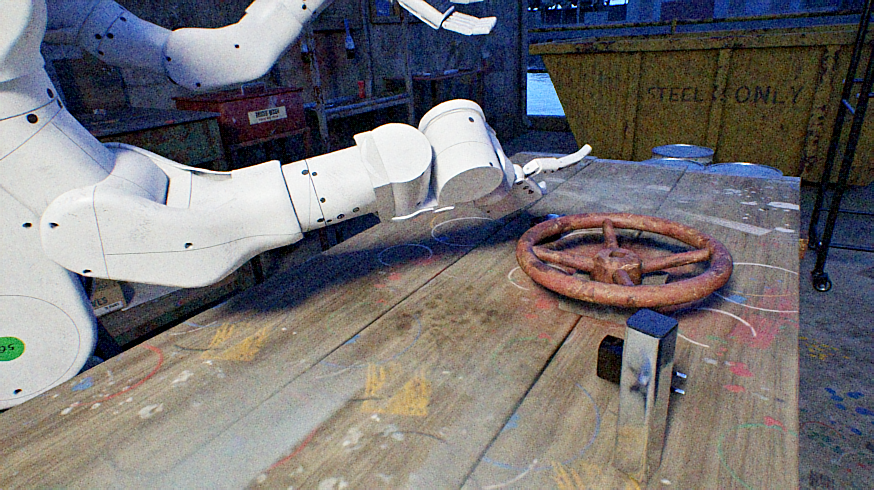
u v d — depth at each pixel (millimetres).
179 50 773
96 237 449
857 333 1875
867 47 2953
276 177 521
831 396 1576
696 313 627
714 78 3392
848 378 1651
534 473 415
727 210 950
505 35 4928
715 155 3527
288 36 842
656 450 398
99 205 436
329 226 3203
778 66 3193
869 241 2600
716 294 667
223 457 447
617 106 3774
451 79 4254
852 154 1940
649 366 361
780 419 459
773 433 444
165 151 1737
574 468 418
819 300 2097
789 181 1093
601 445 439
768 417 461
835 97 3104
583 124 3953
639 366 367
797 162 3318
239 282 2102
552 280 563
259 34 816
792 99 3215
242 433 473
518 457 431
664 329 355
